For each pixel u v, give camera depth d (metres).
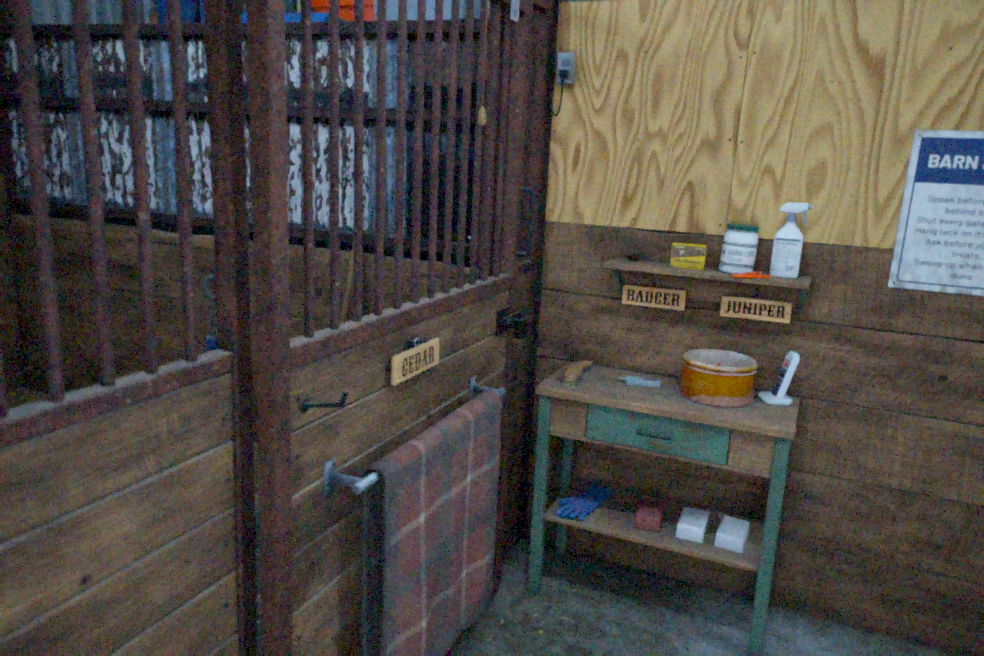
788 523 2.908
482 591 2.355
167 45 3.742
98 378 4.299
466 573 2.276
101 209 1.224
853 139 2.580
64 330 4.352
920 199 2.533
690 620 2.860
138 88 1.259
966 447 2.621
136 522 1.368
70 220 4.159
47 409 1.174
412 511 1.898
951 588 2.725
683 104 2.774
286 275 1.503
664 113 2.806
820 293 2.712
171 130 3.831
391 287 3.418
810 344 2.755
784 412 2.627
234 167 1.460
